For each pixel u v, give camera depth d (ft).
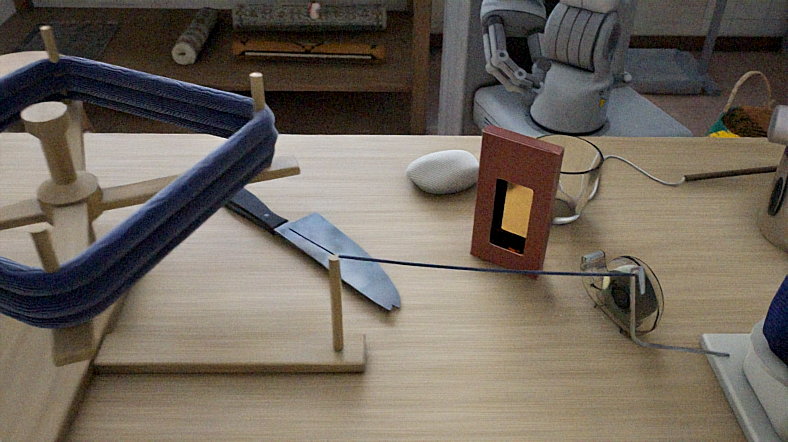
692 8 10.290
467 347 2.273
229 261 2.594
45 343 2.166
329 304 2.421
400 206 2.892
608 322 2.375
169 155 3.176
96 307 1.839
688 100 9.339
